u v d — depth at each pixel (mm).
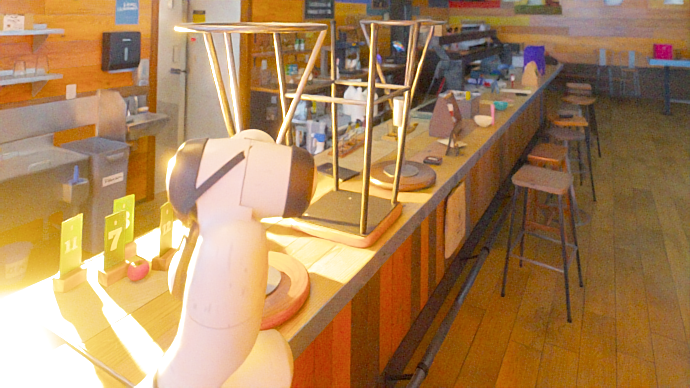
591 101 5572
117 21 3956
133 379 935
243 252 562
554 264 3220
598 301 2808
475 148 2579
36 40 3355
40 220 3418
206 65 5695
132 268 1269
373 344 1970
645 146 6181
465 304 2765
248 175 617
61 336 1055
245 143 654
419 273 2446
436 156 2425
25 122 3329
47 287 1243
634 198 4406
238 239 569
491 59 9118
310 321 1120
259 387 646
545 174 2963
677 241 3570
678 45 9551
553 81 10743
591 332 2532
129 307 1162
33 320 1115
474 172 3442
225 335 564
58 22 3538
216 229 579
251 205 616
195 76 5788
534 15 11007
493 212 3969
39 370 956
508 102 3955
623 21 10068
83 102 3696
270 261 1324
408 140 2728
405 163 2206
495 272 3112
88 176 3312
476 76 8810
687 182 4850
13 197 2822
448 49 9830
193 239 785
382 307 2049
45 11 3456
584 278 3052
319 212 1644
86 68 3724
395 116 2079
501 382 2180
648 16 9837
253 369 654
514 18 11239
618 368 2275
